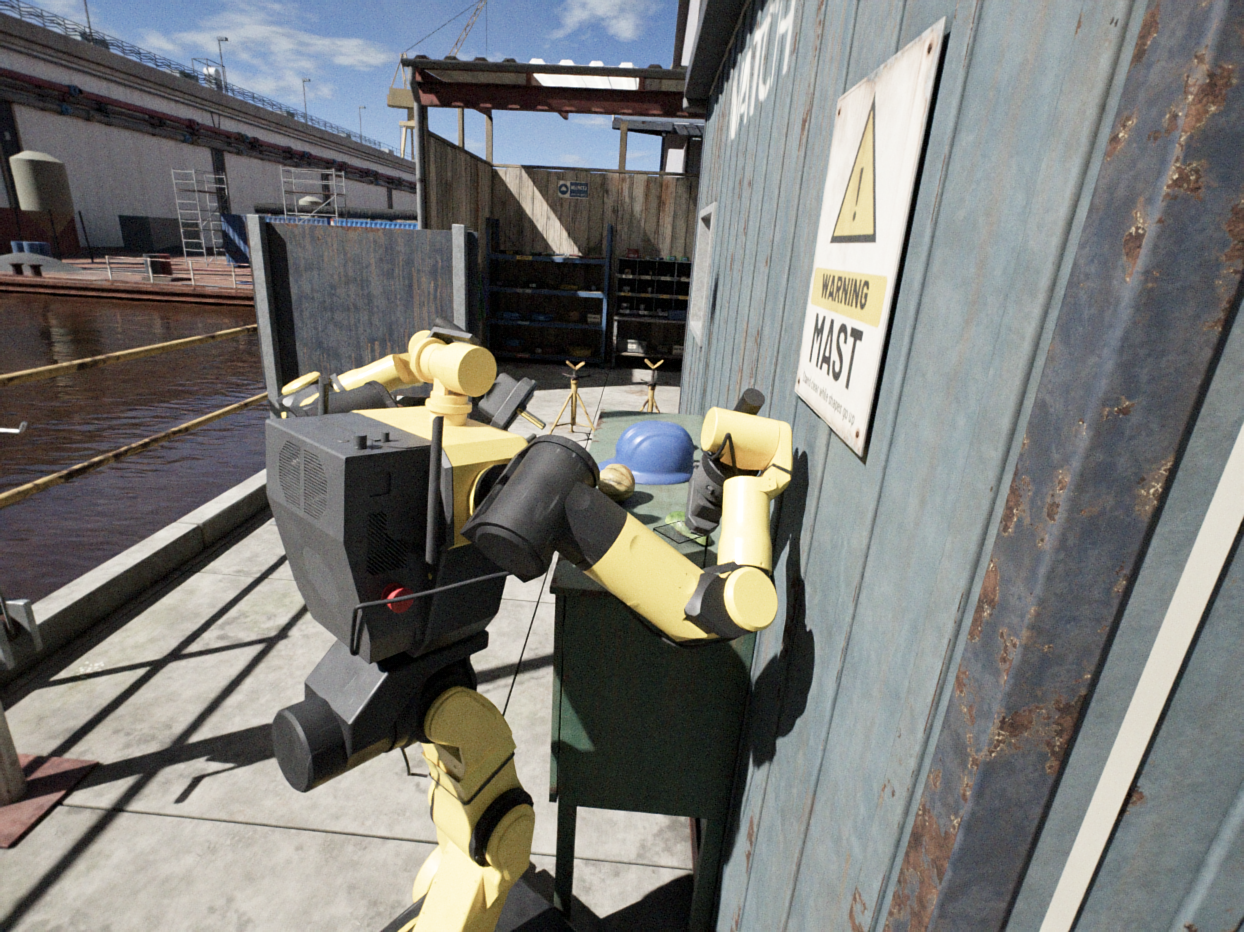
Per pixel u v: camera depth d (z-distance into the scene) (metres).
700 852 1.408
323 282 3.286
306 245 3.230
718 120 2.681
